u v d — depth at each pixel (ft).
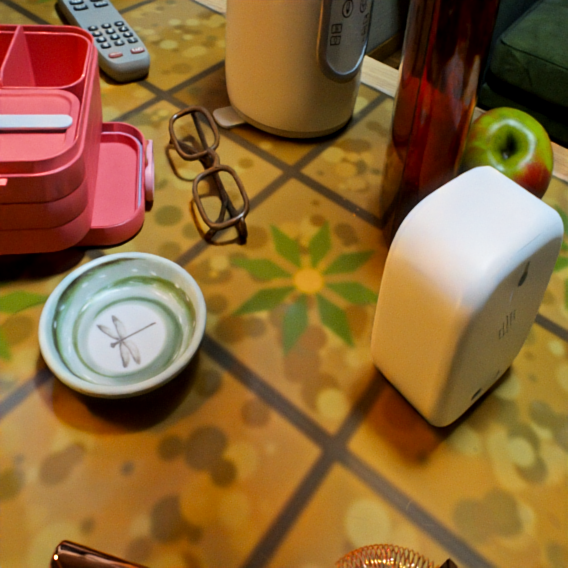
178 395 1.118
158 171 1.586
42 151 1.196
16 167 1.145
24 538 0.916
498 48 4.569
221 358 1.187
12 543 0.909
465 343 0.948
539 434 1.139
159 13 2.262
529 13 5.001
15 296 1.243
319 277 1.372
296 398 1.140
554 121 4.542
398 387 1.102
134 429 1.061
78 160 1.210
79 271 1.191
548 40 4.486
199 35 2.168
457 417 1.100
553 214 1.021
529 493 1.053
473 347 0.978
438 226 0.970
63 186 1.196
